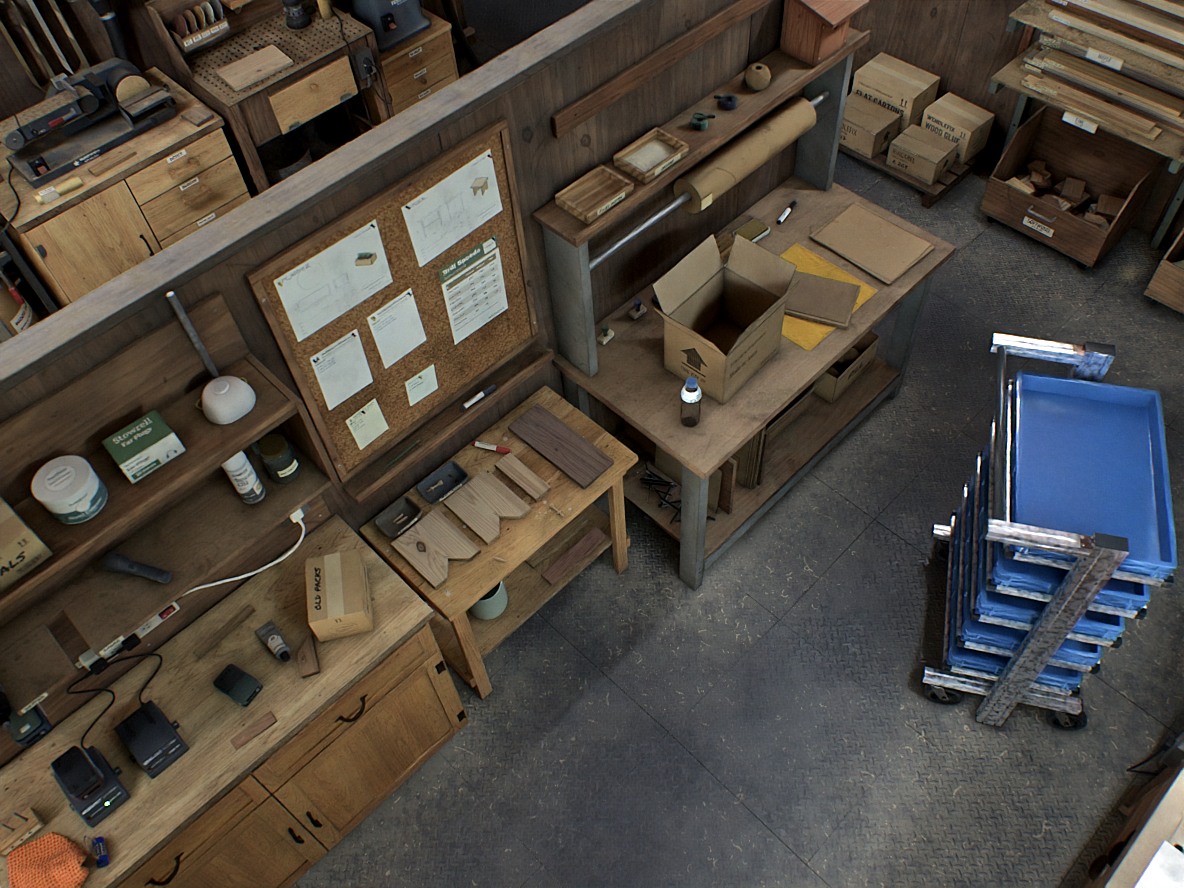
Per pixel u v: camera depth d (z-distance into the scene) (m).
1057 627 2.808
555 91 2.672
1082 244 4.556
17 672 2.235
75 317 2.077
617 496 3.428
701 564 3.663
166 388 2.265
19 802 2.518
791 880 3.148
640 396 3.272
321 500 2.896
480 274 2.852
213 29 4.516
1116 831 3.187
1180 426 4.134
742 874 3.166
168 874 2.556
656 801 3.318
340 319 2.549
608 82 2.791
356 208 2.384
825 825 3.244
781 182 3.885
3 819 2.494
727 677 3.569
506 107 2.573
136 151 4.325
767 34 3.248
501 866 3.217
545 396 3.422
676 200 3.218
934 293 4.666
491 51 6.087
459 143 2.518
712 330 3.428
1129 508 2.725
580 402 3.521
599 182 2.944
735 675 3.572
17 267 4.713
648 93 2.968
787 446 3.943
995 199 4.757
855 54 5.454
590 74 2.736
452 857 3.242
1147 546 2.652
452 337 2.921
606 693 3.555
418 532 3.091
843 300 3.456
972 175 5.163
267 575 2.885
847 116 5.101
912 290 3.535
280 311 2.389
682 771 3.374
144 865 2.452
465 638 3.192
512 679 3.605
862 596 3.736
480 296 2.908
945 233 4.909
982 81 4.985
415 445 3.035
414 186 2.477
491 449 3.285
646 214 3.323
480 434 3.338
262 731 2.597
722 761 3.387
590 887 3.165
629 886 3.161
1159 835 2.354
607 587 3.813
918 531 3.894
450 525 3.100
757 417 3.195
